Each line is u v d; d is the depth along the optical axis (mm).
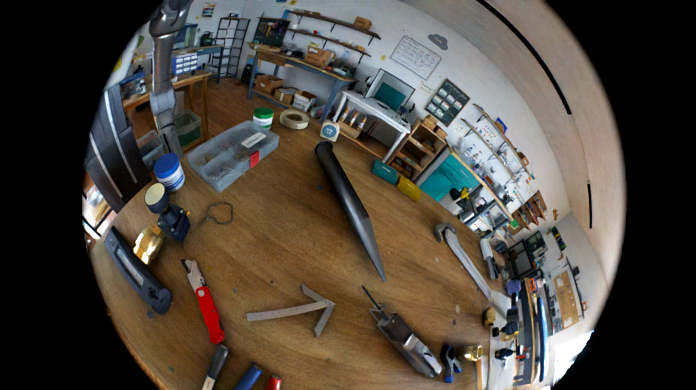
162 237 138
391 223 455
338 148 578
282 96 1997
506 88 1297
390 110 2057
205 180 263
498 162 2006
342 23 1402
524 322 690
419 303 321
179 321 95
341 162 530
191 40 845
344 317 242
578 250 956
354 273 311
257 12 1381
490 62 1191
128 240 83
